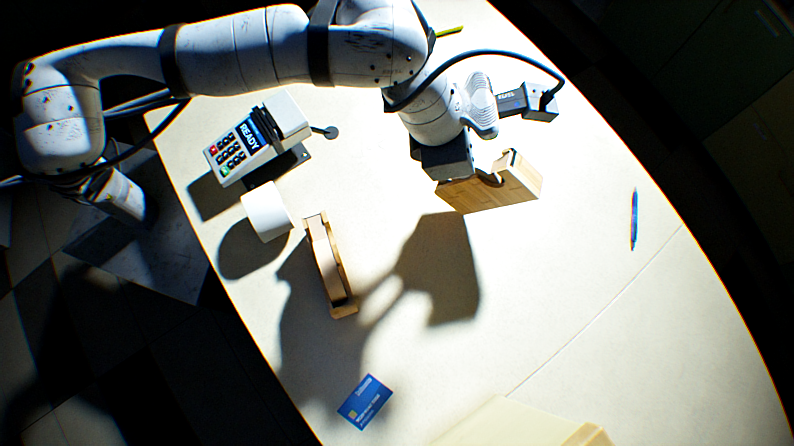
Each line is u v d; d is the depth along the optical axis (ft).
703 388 2.075
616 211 2.447
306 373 2.071
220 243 2.275
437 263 2.293
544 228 2.387
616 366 2.128
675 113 5.574
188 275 2.720
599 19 5.839
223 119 2.539
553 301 2.246
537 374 2.109
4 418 3.698
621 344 2.171
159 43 0.873
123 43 0.858
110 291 4.455
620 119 5.590
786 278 4.505
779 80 3.409
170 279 2.702
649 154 5.423
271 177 2.405
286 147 2.282
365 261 2.280
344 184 2.423
